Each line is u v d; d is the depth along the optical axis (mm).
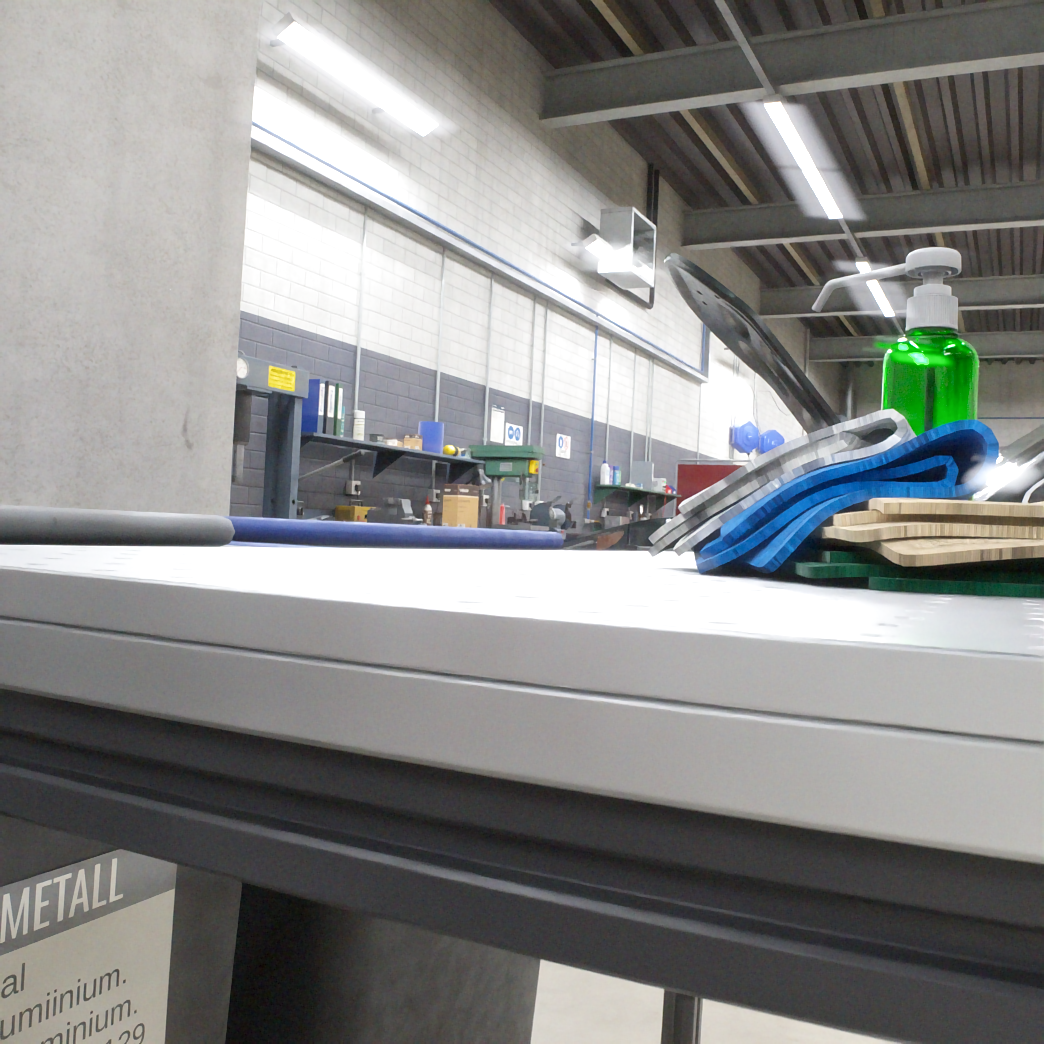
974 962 160
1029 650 149
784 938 168
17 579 237
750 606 224
